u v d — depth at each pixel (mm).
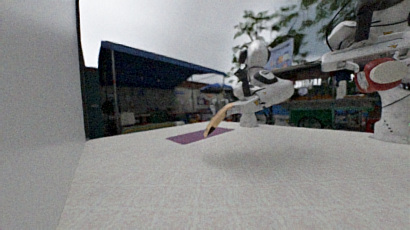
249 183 300
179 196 265
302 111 3507
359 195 240
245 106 396
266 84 499
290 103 3645
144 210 230
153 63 4064
